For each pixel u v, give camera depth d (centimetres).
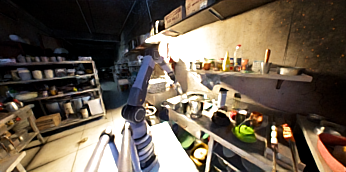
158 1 180.0
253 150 47.5
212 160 72.7
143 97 45.0
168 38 172.0
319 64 51.8
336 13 43.7
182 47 151.6
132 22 328.0
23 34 208.2
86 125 189.1
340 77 46.3
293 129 64.1
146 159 43.7
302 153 48.1
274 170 32.4
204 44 118.8
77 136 156.6
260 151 46.5
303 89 59.0
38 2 208.5
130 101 42.4
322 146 32.1
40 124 146.2
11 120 94.9
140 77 45.7
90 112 212.1
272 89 73.2
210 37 110.3
